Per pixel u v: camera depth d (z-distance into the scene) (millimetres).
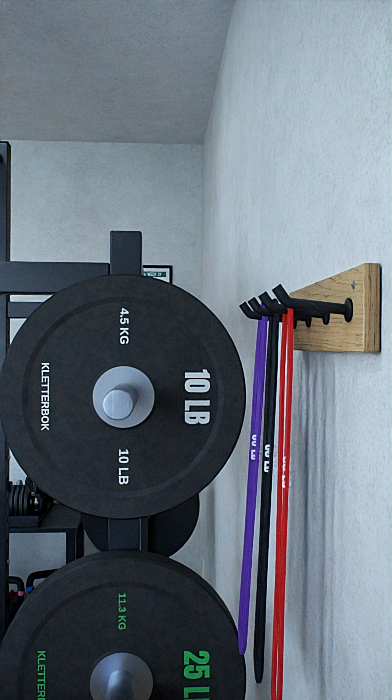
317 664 888
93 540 2385
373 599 661
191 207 3248
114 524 1200
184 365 1167
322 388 869
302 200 995
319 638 878
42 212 3200
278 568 776
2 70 2384
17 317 2294
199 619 1144
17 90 2571
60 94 2609
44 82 2491
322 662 861
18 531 2739
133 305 1160
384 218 635
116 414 990
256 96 1467
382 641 634
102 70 2380
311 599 924
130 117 2868
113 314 1158
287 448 743
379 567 644
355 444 724
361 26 710
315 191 913
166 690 1142
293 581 1045
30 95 2622
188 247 3247
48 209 3202
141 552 1173
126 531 1201
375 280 638
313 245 923
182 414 1167
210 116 2754
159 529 2400
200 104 2709
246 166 1626
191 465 1167
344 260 770
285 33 1135
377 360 653
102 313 1157
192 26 2048
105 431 1158
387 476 623
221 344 1168
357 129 722
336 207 806
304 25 988
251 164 1540
